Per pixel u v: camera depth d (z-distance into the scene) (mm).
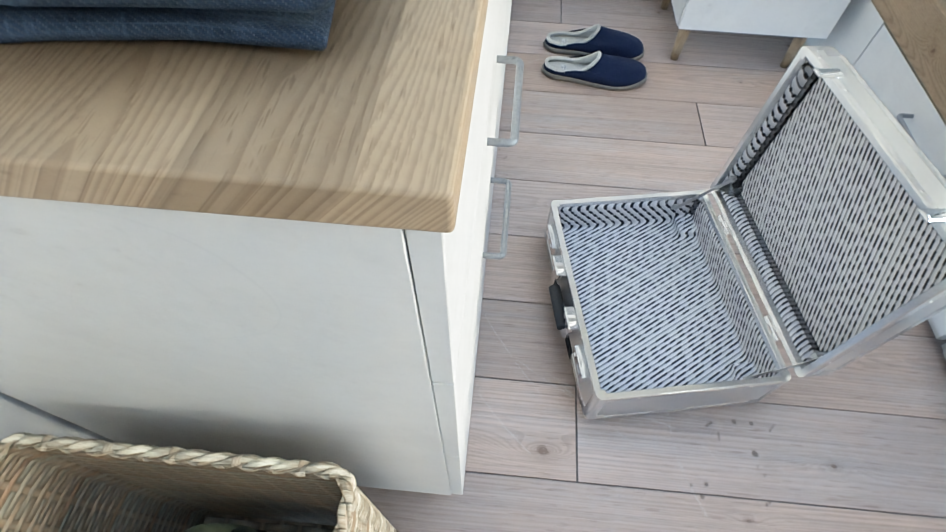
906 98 1183
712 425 961
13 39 228
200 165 194
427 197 190
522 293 1111
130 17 224
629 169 1323
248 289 277
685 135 1398
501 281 1127
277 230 227
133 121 207
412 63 231
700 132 1406
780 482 908
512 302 1098
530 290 1116
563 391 992
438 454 571
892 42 1242
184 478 577
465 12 255
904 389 1008
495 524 861
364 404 436
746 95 1497
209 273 266
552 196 1267
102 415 555
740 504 886
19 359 416
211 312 306
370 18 250
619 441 941
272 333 325
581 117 1430
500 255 795
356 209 200
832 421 970
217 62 229
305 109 213
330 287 267
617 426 956
